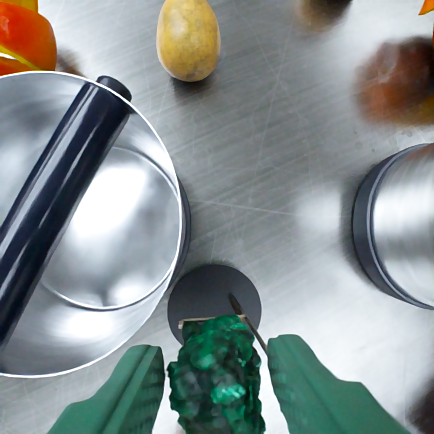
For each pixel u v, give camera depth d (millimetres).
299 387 58
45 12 188
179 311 175
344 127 197
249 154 190
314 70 198
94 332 131
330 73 199
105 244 176
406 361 188
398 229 147
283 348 79
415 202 135
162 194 180
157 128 188
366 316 188
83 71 187
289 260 187
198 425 72
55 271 172
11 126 124
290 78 197
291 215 190
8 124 122
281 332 184
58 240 102
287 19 200
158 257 178
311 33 201
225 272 179
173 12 146
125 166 180
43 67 147
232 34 196
